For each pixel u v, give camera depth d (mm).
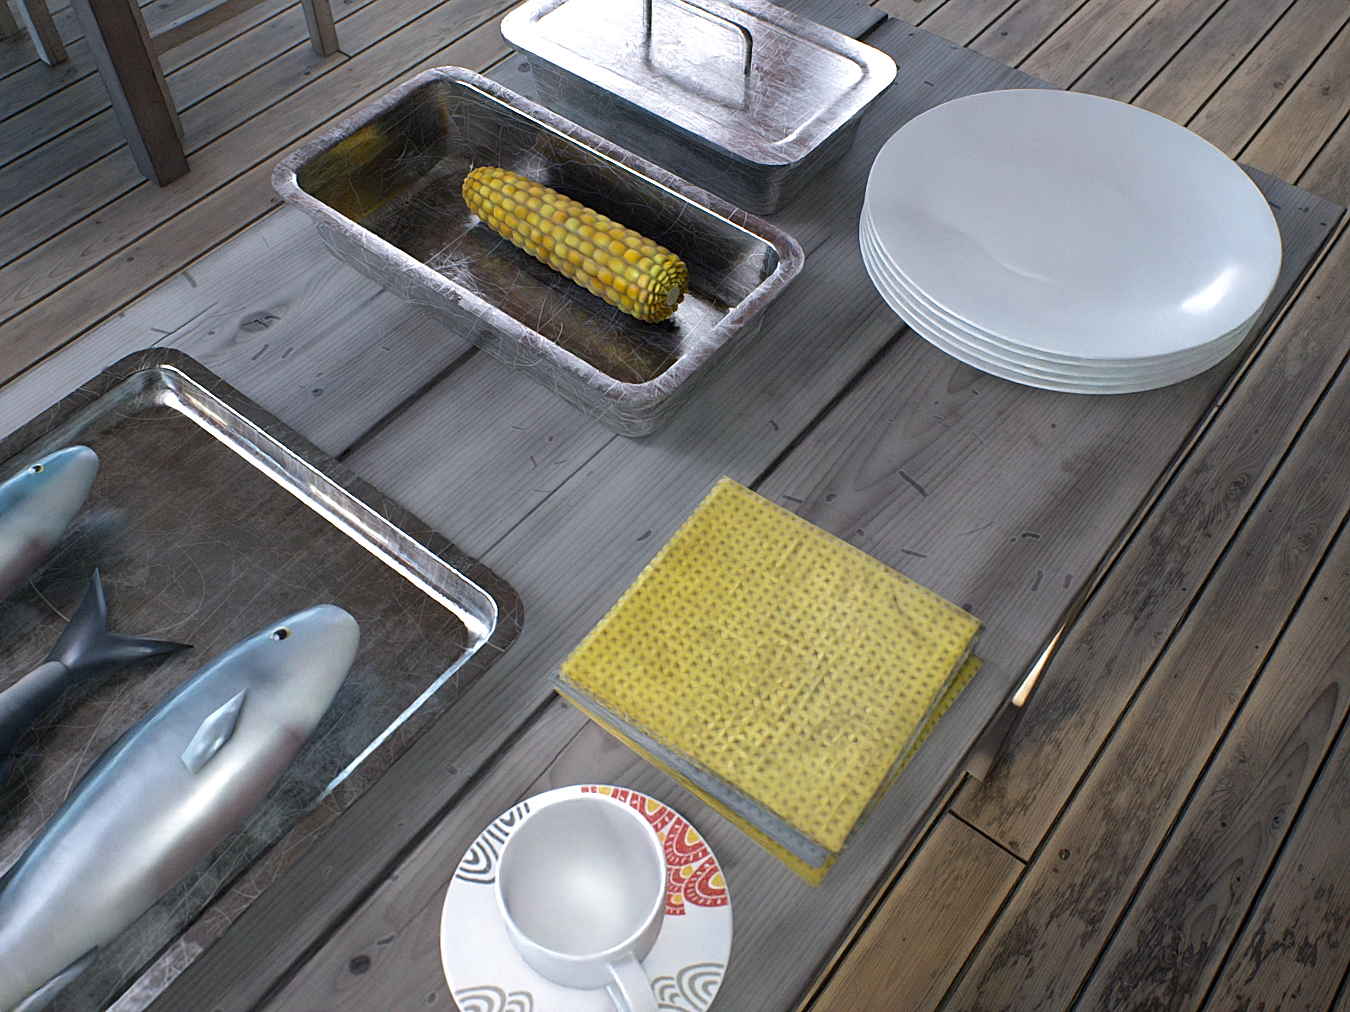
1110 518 724
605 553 702
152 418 754
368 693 644
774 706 622
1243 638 1704
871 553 705
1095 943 1447
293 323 807
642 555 702
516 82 972
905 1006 1400
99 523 706
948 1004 1402
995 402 777
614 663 635
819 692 627
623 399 685
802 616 655
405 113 856
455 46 2523
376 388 774
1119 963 1434
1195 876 1499
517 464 740
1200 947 1447
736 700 624
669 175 804
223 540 700
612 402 718
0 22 2479
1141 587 1751
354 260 816
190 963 541
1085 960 1435
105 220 2179
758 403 774
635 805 594
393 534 689
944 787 620
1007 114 882
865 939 1444
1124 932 1456
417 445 748
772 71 874
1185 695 1648
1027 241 812
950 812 1547
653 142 885
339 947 566
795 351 802
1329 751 1622
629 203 827
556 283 833
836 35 901
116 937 566
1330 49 2579
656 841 521
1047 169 857
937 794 617
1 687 642
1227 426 1938
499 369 787
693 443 753
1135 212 831
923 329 786
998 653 667
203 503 716
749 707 621
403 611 674
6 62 2459
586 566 697
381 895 581
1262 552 1793
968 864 1501
